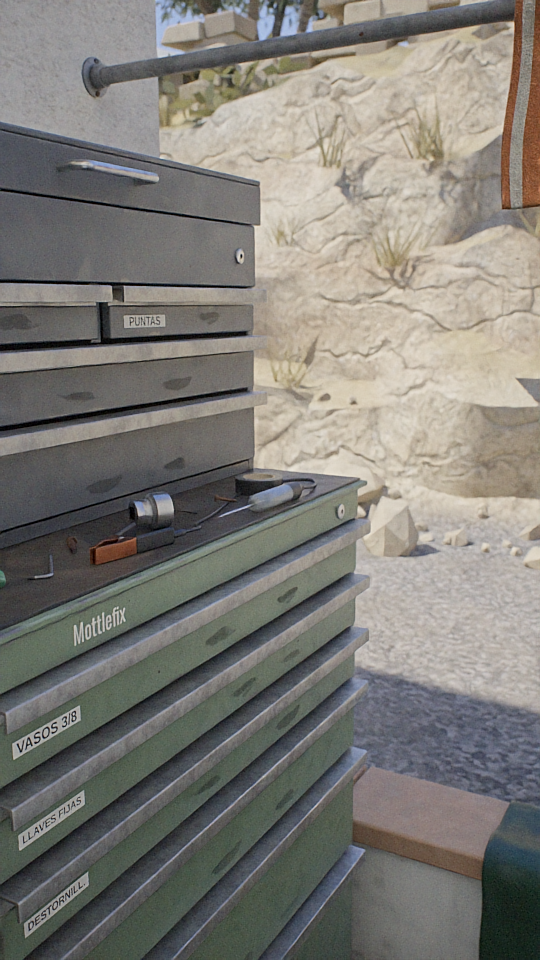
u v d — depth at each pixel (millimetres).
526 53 1070
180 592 849
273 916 1087
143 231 985
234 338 1134
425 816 1427
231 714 968
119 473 989
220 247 1120
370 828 1406
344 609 1191
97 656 736
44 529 911
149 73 1350
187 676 881
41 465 882
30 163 831
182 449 1090
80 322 912
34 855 703
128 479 1004
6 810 652
